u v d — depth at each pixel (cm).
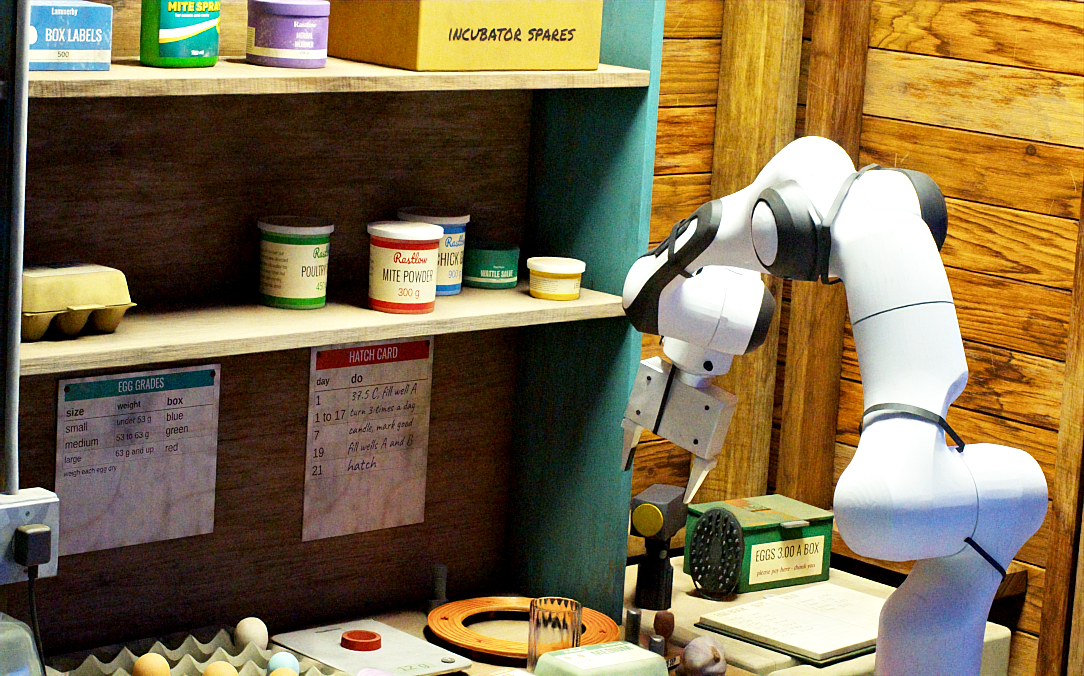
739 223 313.7
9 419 293.2
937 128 403.6
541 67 342.3
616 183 359.8
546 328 371.6
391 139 354.5
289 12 321.4
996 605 401.6
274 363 347.2
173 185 331.8
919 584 286.9
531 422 375.0
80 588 332.1
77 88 293.9
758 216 295.5
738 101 407.7
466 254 359.8
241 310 331.7
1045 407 392.6
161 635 339.1
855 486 277.6
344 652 340.9
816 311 413.3
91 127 322.3
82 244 324.1
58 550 328.6
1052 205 389.3
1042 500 286.6
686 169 409.6
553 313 348.9
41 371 296.6
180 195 332.8
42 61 299.4
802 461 416.9
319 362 352.0
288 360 348.7
